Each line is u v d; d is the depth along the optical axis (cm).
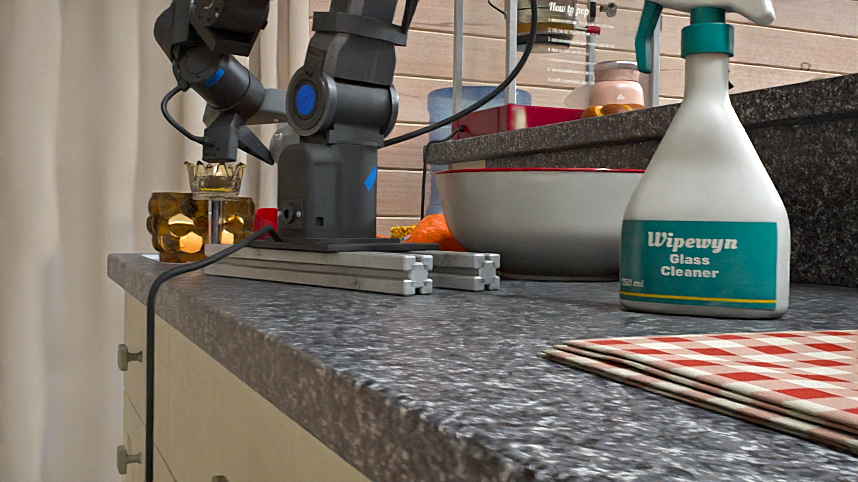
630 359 35.3
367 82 82.3
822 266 92.0
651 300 59.0
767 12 56.8
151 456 69.7
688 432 26.0
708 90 58.5
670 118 108.4
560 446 24.1
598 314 58.5
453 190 91.2
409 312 57.8
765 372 31.9
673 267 58.1
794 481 21.2
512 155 148.9
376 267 71.7
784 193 96.6
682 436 25.5
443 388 32.1
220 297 66.1
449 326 50.6
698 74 58.7
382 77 82.5
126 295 133.2
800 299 72.8
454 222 93.0
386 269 71.0
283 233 80.6
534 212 85.6
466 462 25.3
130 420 127.7
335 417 35.9
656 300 58.8
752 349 38.3
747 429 26.5
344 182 80.2
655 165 60.0
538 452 23.4
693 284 57.5
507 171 85.5
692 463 22.6
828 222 91.3
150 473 69.7
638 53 61.4
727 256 56.5
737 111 98.2
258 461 58.0
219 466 69.5
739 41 279.6
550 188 84.5
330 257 75.8
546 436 25.2
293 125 81.7
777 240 56.2
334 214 79.7
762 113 94.9
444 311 58.7
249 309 58.0
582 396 31.0
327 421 36.9
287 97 82.3
